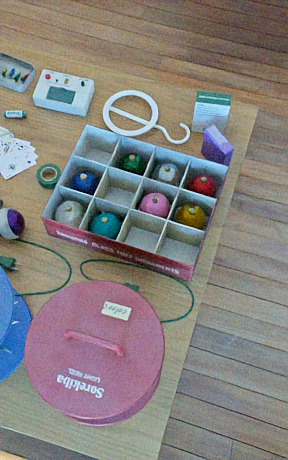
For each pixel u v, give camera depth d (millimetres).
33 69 1180
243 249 1811
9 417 883
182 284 984
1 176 1084
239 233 1838
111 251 986
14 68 1195
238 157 1108
